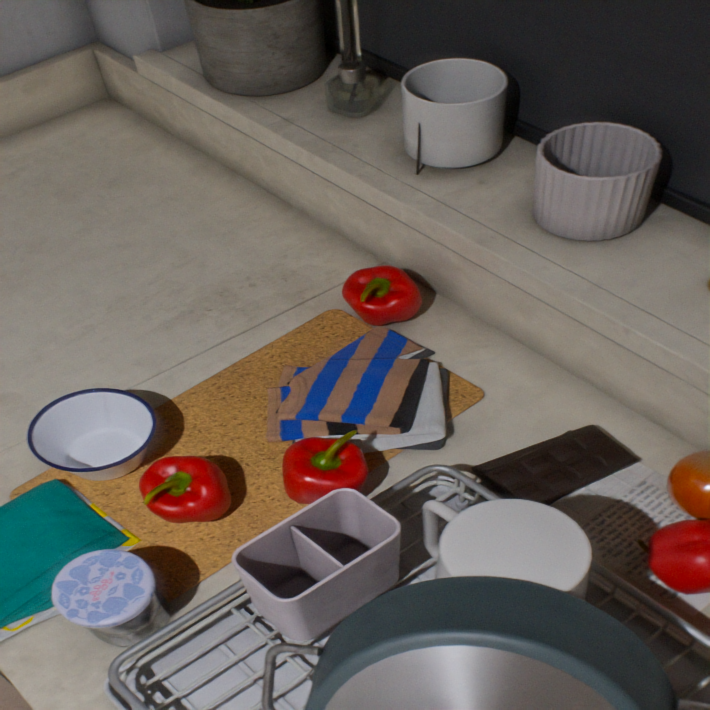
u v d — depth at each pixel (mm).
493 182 1182
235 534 1050
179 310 1290
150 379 1213
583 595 811
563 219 1078
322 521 921
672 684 897
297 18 1262
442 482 1032
